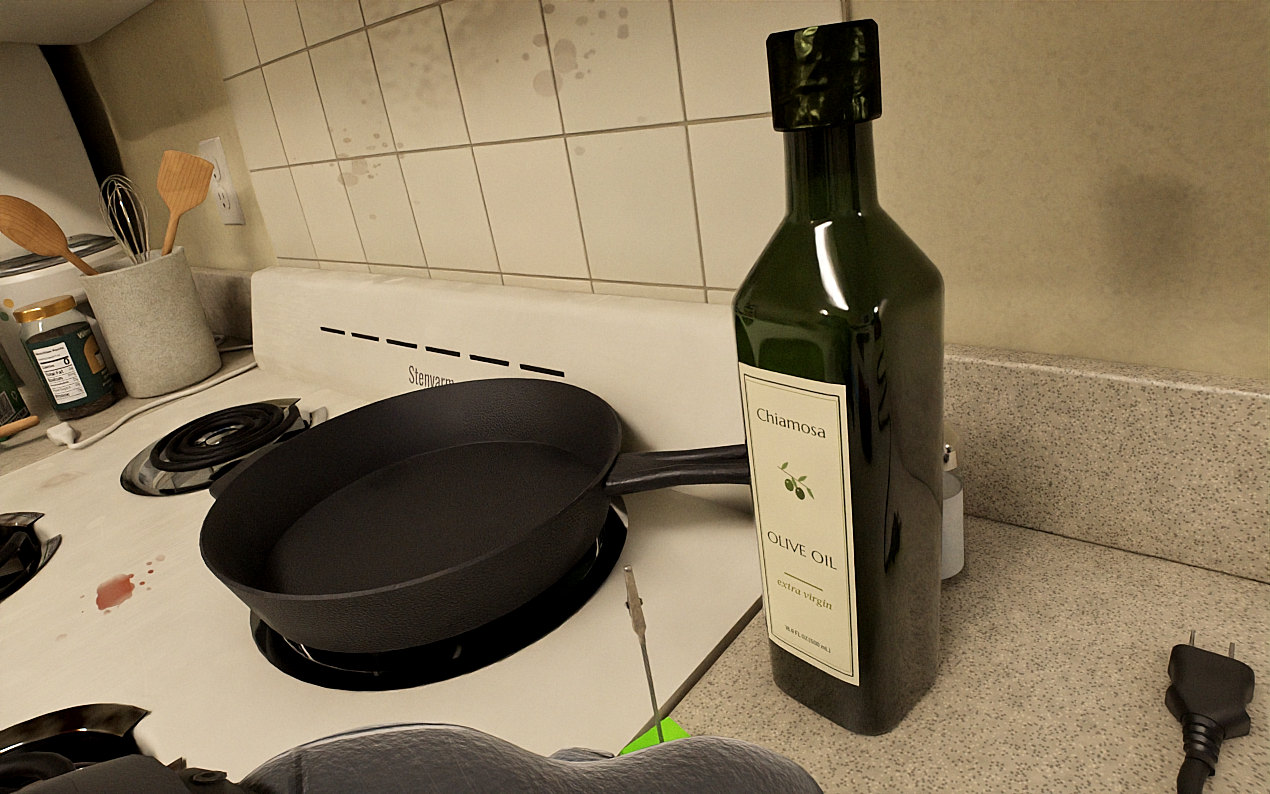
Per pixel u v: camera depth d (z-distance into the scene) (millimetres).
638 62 470
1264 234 306
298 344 832
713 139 457
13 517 628
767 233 459
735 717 327
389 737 93
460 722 348
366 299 729
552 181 560
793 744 309
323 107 723
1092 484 376
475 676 375
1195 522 349
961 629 352
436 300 654
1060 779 270
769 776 109
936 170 387
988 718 302
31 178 1097
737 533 451
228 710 374
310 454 531
